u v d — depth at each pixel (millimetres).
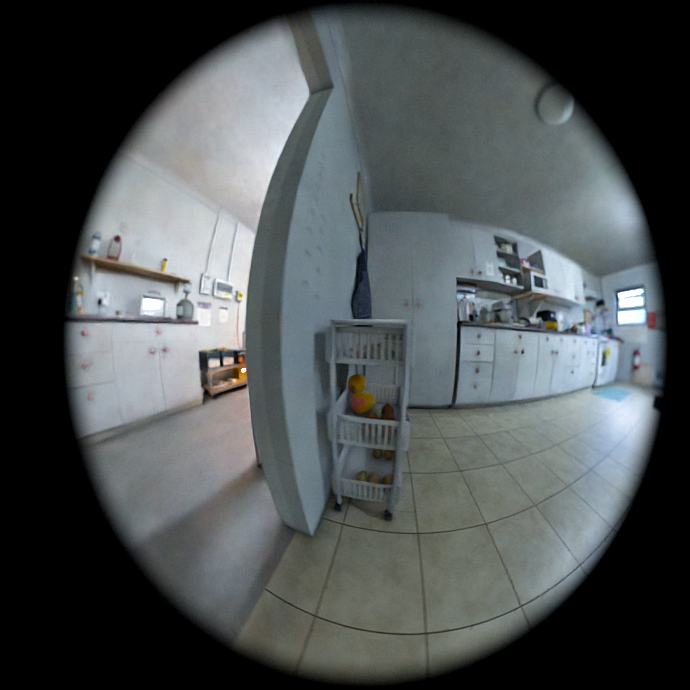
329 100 267
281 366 306
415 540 326
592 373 762
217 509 284
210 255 1228
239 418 1011
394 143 817
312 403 449
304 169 287
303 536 328
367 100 451
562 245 1066
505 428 877
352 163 748
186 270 954
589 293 831
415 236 1334
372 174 1191
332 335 434
